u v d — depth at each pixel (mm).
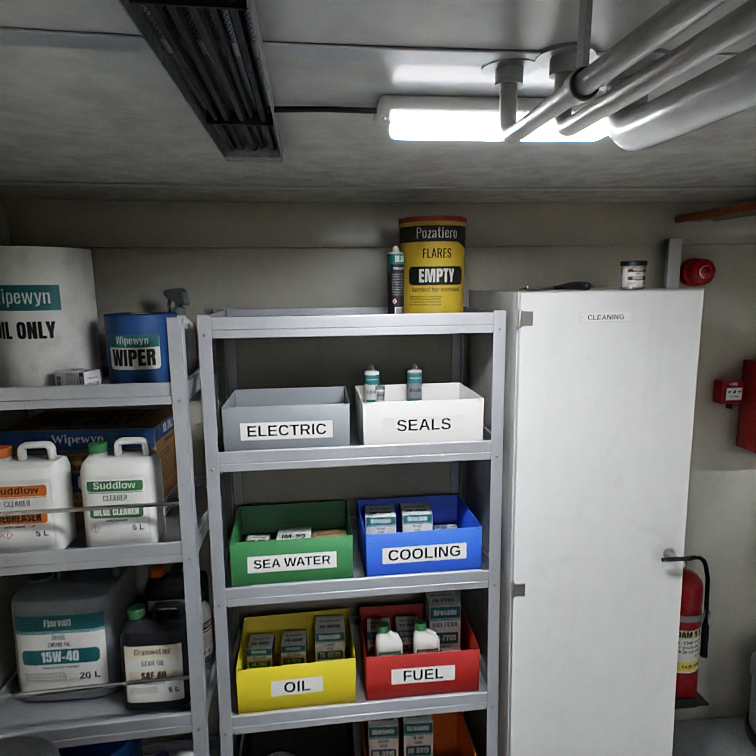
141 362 1596
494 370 1654
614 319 1627
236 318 1550
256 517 1980
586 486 1702
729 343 2249
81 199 1899
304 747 2138
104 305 1959
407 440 1710
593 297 1612
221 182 1583
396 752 2026
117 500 1569
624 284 1693
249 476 2112
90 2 578
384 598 2252
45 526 1558
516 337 1627
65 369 1589
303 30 638
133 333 1580
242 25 588
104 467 1556
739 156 1352
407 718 2041
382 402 1682
